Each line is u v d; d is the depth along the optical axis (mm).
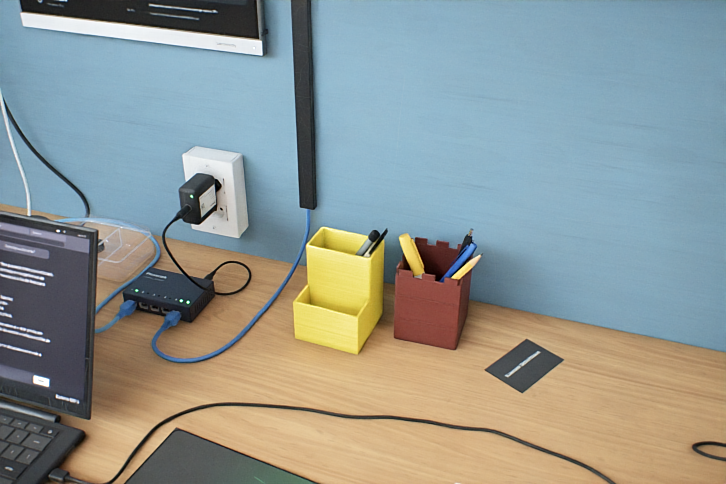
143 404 851
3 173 1209
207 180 1002
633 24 784
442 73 880
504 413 843
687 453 795
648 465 781
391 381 886
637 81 811
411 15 858
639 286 931
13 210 1223
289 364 910
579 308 976
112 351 928
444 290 891
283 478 760
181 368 903
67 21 998
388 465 779
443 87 888
